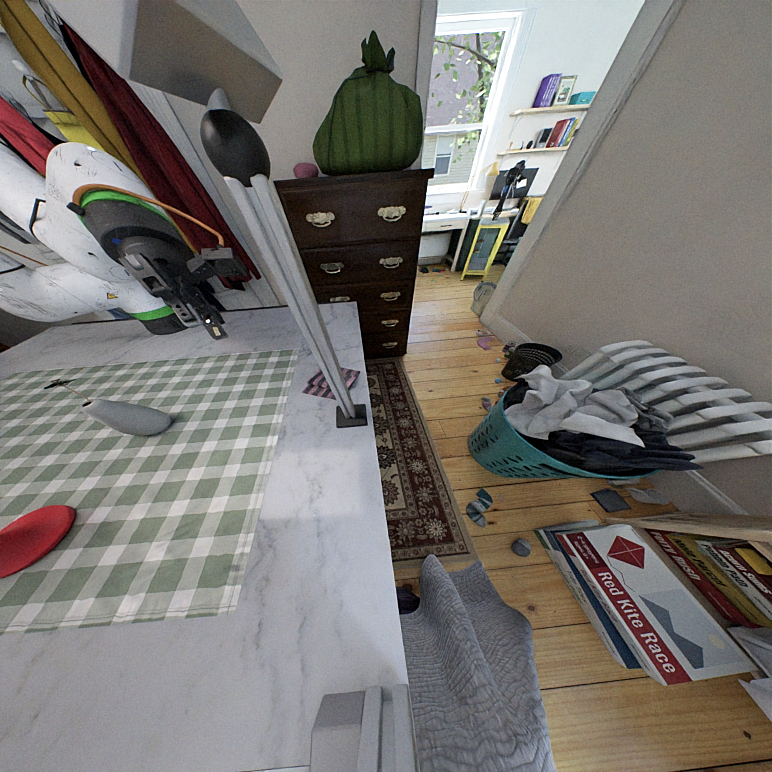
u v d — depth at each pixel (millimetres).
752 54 574
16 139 581
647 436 519
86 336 708
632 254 881
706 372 689
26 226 309
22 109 644
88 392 497
